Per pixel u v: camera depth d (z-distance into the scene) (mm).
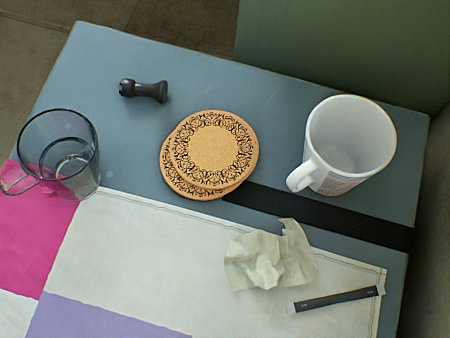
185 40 1310
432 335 604
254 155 617
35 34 1295
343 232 605
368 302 578
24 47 1279
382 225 610
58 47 1284
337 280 585
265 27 738
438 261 651
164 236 593
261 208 610
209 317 563
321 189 601
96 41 684
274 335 560
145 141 635
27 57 1269
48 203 599
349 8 659
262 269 582
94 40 684
